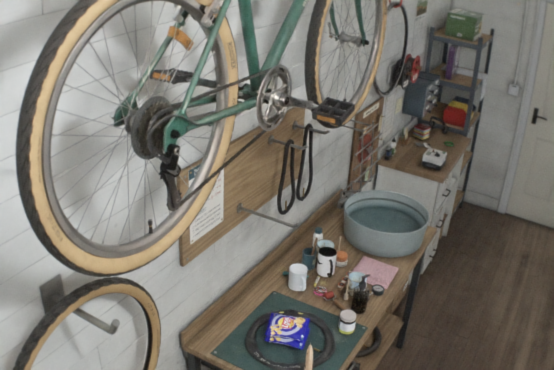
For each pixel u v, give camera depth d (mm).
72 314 1666
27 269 1456
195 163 1998
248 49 1435
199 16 1210
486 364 3409
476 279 4215
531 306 3923
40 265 1496
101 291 1571
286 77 1542
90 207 1614
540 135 4667
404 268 2784
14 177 1336
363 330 2371
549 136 4623
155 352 1911
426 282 4169
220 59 1330
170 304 2138
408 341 3600
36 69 887
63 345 1662
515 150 4837
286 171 2641
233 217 2332
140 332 2013
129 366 2008
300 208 2959
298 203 2918
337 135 3120
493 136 4917
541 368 3351
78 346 1727
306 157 2840
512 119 4755
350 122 3239
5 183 1315
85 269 1125
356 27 2932
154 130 1137
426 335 3652
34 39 1260
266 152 2418
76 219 1576
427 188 3757
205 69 1904
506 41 4499
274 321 2281
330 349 2260
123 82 1581
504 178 5014
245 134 2245
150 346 1941
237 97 1437
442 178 3656
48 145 951
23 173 922
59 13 1299
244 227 2481
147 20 1584
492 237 4761
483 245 4643
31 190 942
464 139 4282
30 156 915
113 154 1636
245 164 2293
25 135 899
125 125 1178
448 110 4403
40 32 1268
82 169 1542
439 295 4034
